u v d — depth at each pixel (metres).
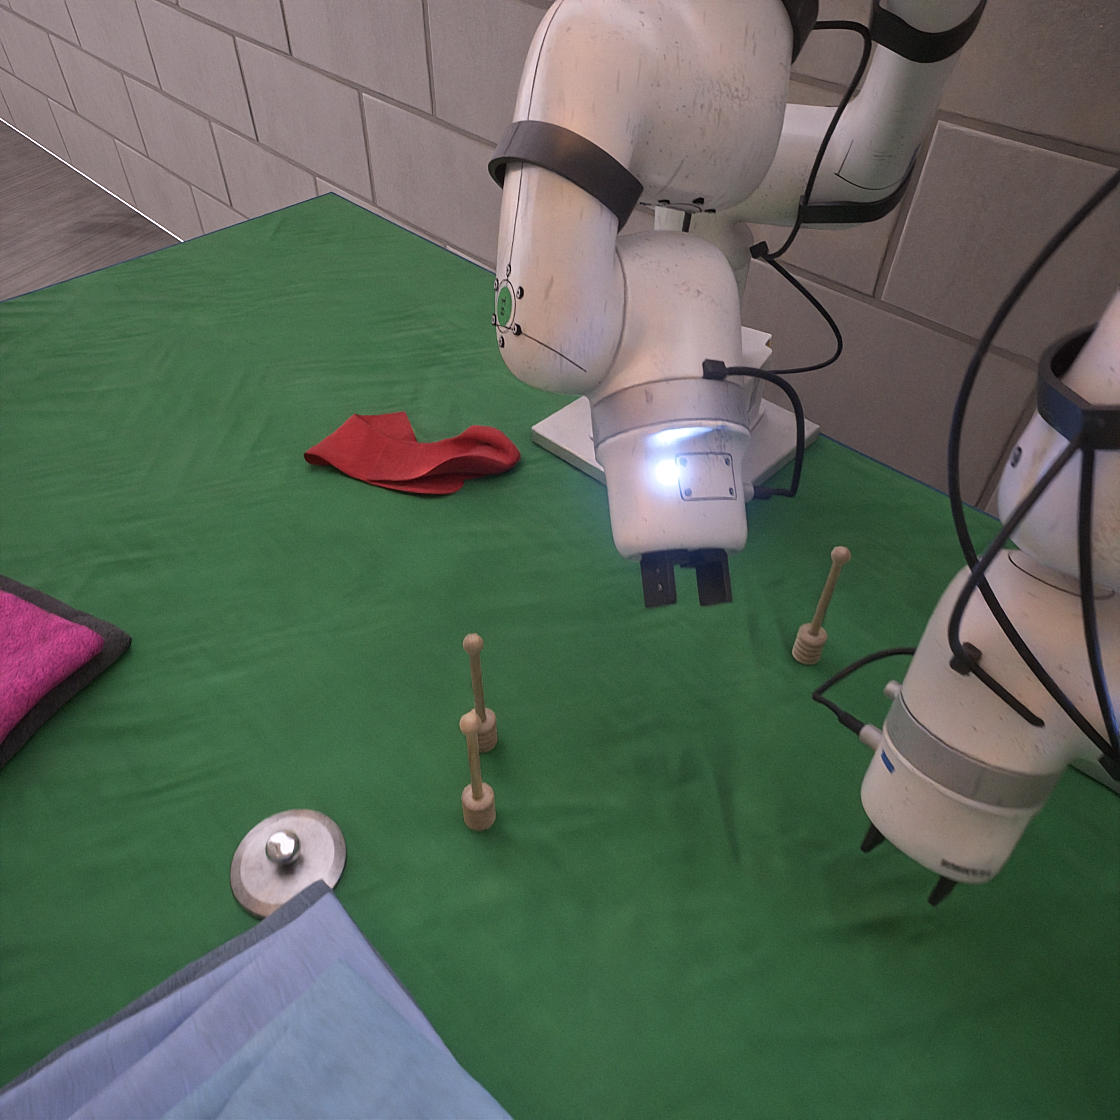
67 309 0.980
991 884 0.529
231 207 2.334
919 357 1.127
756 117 0.386
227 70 1.993
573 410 0.837
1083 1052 0.466
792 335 1.249
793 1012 0.475
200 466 0.792
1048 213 0.942
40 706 0.584
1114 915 0.518
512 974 0.485
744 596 0.691
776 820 0.554
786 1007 0.477
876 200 0.602
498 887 0.520
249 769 0.573
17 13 2.704
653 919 0.508
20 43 2.803
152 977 0.482
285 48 1.790
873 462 0.816
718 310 0.411
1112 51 0.840
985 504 1.168
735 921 0.509
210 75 2.059
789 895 0.520
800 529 0.748
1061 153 0.910
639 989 0.481
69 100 2.755
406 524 0.743
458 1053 0.458
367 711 0.607
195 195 2.452
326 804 0.556
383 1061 0.423
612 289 0.384
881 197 0.600
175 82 2.199
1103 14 0.832
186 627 0.658
